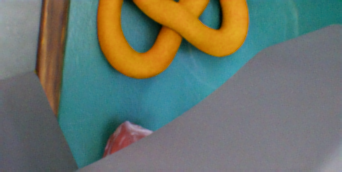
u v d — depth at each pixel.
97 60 0.265
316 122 0.053
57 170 0.133
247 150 0.051
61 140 0.142
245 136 0.054
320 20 0.307
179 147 0.055
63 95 0.261
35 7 0.970
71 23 0.259
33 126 0.126
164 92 0.279
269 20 0.296
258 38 0.294
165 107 0.280
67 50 0.260
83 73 0.263
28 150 0.119
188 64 0.282
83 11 0.261
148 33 0.273
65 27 0.262
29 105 0.127
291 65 0.074
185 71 0.282
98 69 0.266
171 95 0.280
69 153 0.146
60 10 0.257
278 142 0.051
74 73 0.262
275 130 0.053
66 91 0.261
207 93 0.287
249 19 0.292
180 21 0.252
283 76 0.069
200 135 0.056
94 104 0.267
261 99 0.062
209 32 0.263
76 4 0.259
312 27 0.306
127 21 0.269
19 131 0.117
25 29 0.968
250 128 0.055
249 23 0.292
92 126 0.267
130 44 0.270
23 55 0.971
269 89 0.065
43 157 0.127
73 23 0.259
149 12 0.254
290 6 0.300
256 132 0.054
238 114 0.059
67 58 0.260
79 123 0.265
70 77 0.261
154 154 0.055
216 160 0.051
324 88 0.062
